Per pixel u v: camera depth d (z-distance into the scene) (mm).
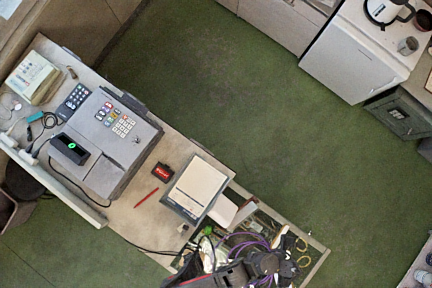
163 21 2548
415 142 2512
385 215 2490
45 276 2473
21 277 2472
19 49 1616
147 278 2474
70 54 1630
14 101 1597
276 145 2511
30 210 2425
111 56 2538
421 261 2386
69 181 1603
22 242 2483
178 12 2551
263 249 2074
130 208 1598
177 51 2538
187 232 1594
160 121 1614
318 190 2498
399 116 2190
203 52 2538
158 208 1598
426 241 2481
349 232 2486
